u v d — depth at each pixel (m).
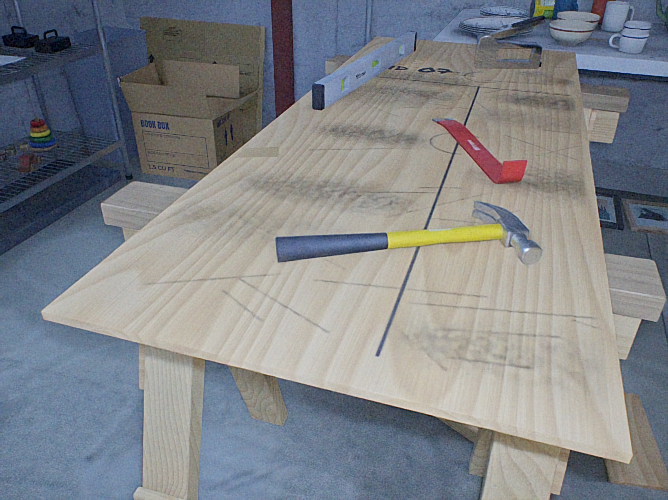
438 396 0.539
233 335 0.610
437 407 0.528
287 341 0.603
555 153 1.044
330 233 0.793
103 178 2.721
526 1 2.425
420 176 0.954
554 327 0.626
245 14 2.880
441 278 0.704
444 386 0.550
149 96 2.528
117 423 1.486
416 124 1.166
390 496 1.315
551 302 0.665
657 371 1.667
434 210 0.853
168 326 0.622
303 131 1.127
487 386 0.551
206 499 1.304
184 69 2.807
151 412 0.965
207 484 1.336
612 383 0.556
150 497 0.968
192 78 2.812
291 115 1.206
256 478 1.351
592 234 0.798
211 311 0.644
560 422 0.514
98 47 2.381
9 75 2.008
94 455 1.402
